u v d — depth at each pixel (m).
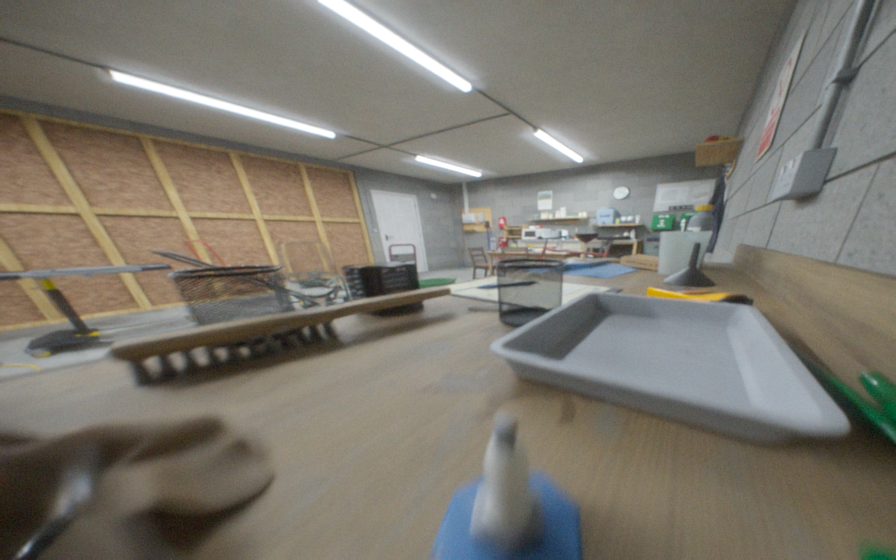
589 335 0.296
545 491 0.098
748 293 0.503
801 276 0.385
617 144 3.755
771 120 1.037
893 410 0.157
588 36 1.703
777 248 0.642
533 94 2.396
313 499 0.117
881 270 0.282
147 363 0.225
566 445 0.145
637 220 4.679
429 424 0.162
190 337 0.220
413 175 5.502
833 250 0.387
